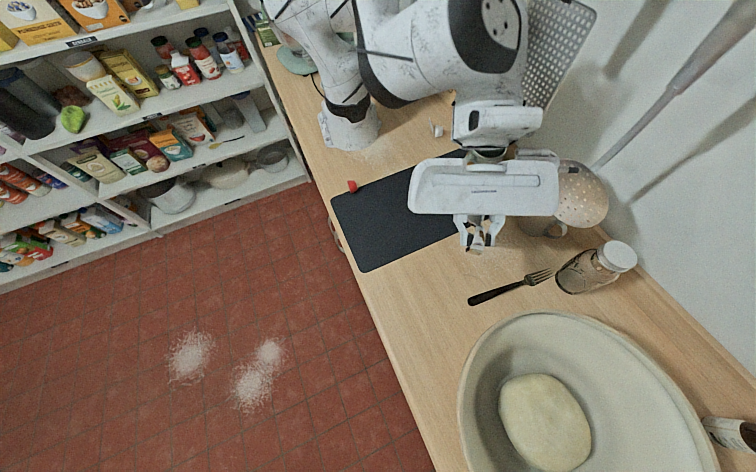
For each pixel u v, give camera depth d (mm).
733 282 383
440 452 421
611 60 416
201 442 1174
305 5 477
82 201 1338
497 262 574
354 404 1215
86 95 1207
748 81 303
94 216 1490
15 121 1027
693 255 415
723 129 335
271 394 1253
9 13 807
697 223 395
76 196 1357
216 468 1126
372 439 1148
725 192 355
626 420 382
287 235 1683
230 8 991
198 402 1251
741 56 301
